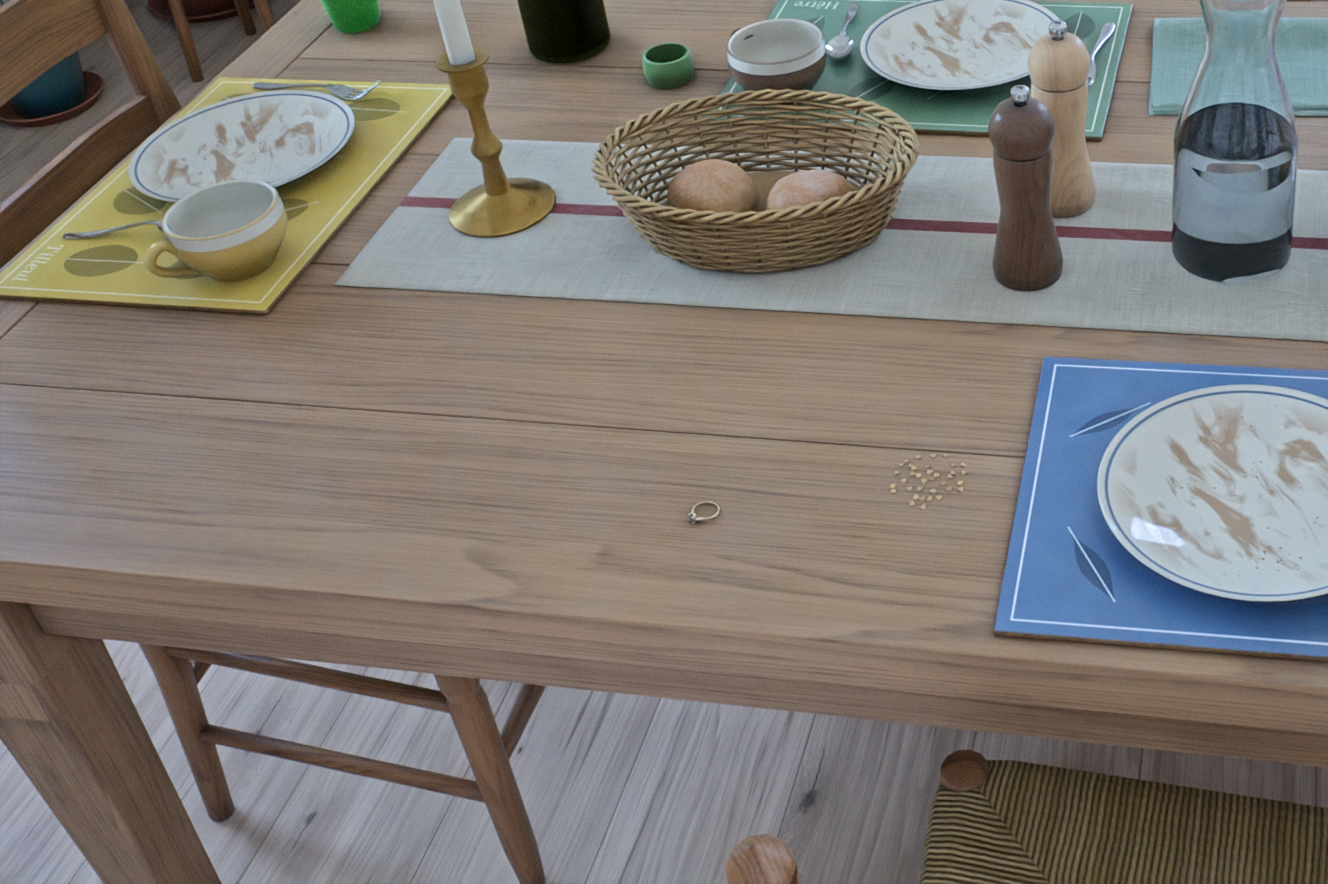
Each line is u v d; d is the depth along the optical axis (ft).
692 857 5.707
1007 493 3.570
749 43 5.126
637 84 5.259
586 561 3.485
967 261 4.306
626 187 4.498
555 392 3.972
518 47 5.535
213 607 3.566
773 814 5.831
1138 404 3.761
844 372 3.960
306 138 5.036
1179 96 4.929
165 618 4.033
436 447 3.829
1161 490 3.494
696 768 6.020
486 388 4.003
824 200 4.337
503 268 4.427
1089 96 4.960
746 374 3.979
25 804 6.091
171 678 5.447
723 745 6.098
